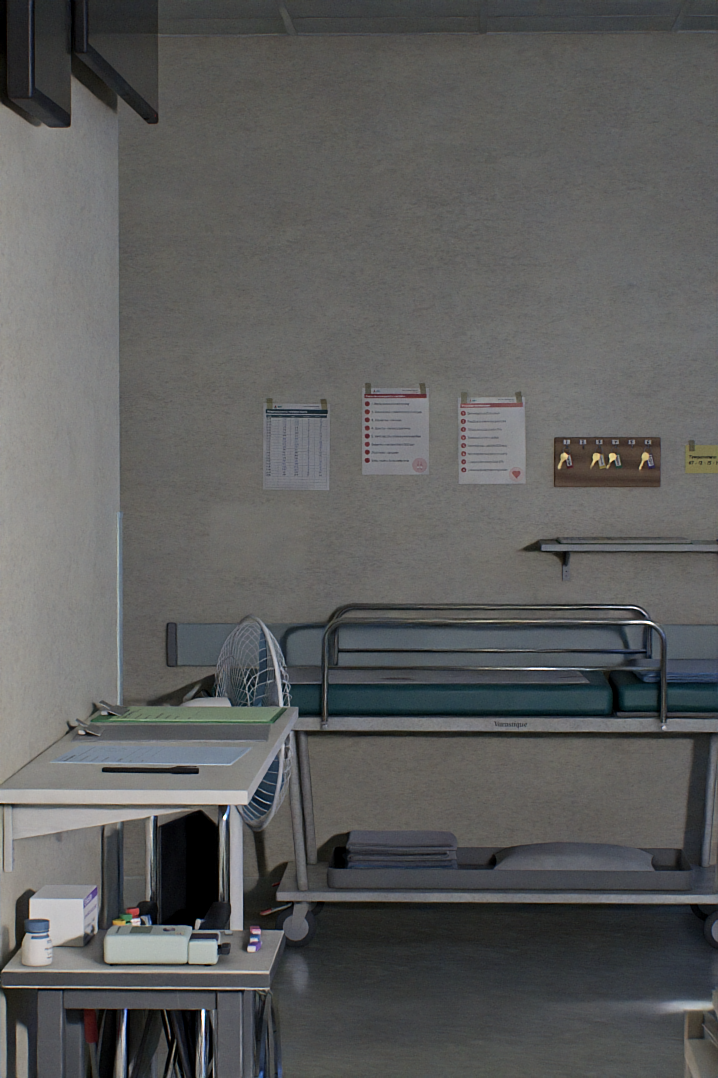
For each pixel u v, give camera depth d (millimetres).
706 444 8609
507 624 7931
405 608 8567
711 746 8491
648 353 8605
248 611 8693
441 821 8693
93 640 4818
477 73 8593
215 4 8009
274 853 8720
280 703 5005
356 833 8324
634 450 8607
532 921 8497
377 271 8631
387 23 8381
